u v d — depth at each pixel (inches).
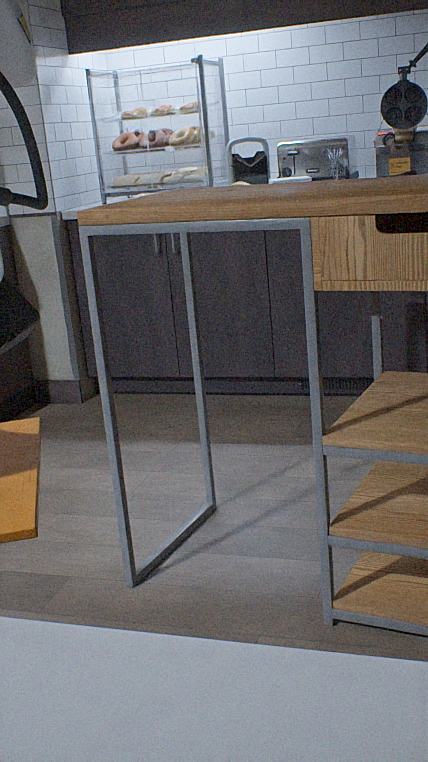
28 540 99.67
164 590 85.95
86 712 16.60
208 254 137.93
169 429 132.74
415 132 140.33
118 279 144.14
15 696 17.29
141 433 132.13
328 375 137.74
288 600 82.04
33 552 96.60
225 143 150.45
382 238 64.64
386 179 79.35
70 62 145.58
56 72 140.87
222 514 101.73
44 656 18.56
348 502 78.85
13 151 140.12
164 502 106.56
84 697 17.06
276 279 135.68
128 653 18.39
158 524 100.68
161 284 142.00
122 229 75.01
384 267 65.23
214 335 141.78
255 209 68.78
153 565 90.39
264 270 135.85
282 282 135.52
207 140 139.82
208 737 15.60
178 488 110.37
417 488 80.41
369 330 133.49
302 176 138.89
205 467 101.54
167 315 143.33
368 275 65.98
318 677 17.00
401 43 142.71
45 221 142.07
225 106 148.54
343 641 74.77
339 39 145.51
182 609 82.21
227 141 150.24
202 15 135.96
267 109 152.68
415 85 137.43
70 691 17.29
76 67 147.70
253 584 85.51
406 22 141.53
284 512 100.72
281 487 107.73
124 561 86.38
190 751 15.29
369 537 73.00
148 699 16.82
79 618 82.30
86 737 15.90
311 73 148.55
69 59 145.23
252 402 141.96
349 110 148.43
